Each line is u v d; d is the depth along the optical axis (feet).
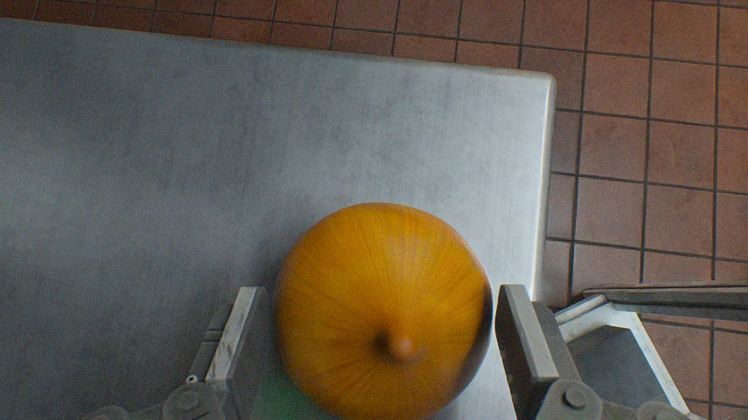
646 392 2.607
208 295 0.653
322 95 0.694
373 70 0.697
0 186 0.691
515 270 0.642
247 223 0.668
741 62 3.745
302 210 0.667
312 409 0.624
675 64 3.763
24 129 0.704
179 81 0.707
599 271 3.525
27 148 0.699
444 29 3.888
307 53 0.708
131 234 0.671
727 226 3.542
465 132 0.677
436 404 0.481
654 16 3.837
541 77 0.687
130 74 0.712
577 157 3.679
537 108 0.678
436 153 0.673
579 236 3.574
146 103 0.703
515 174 0.664
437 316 0.440
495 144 0.672
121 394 0.636
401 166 0.672
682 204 3.582
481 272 0.509
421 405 0.469
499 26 3.874
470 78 0.690
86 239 0.673
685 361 3.400
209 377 0.383
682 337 3.427
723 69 3.742
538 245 0.649
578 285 3.515
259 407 0.627
